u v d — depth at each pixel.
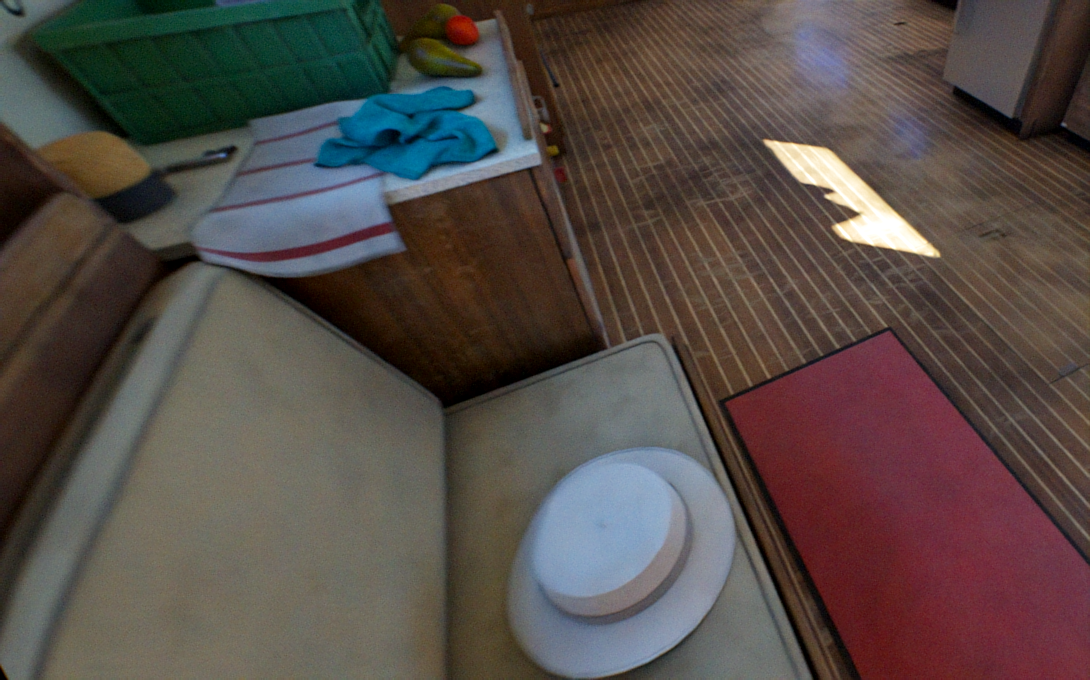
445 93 0.783
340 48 0.783
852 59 2.941
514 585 0.653
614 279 1.742
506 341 0.881
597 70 2.991
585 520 0.606
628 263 1.796
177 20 0.690
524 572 0.653
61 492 0.378
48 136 0.664
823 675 0.621
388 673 0.520
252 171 0.692
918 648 0.975
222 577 0.419
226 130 0.784
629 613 0.598
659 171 2.199
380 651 0.523
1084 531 1.113
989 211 1.913
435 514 0.694
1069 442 1.259
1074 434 1.273
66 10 0.753
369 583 0.550
